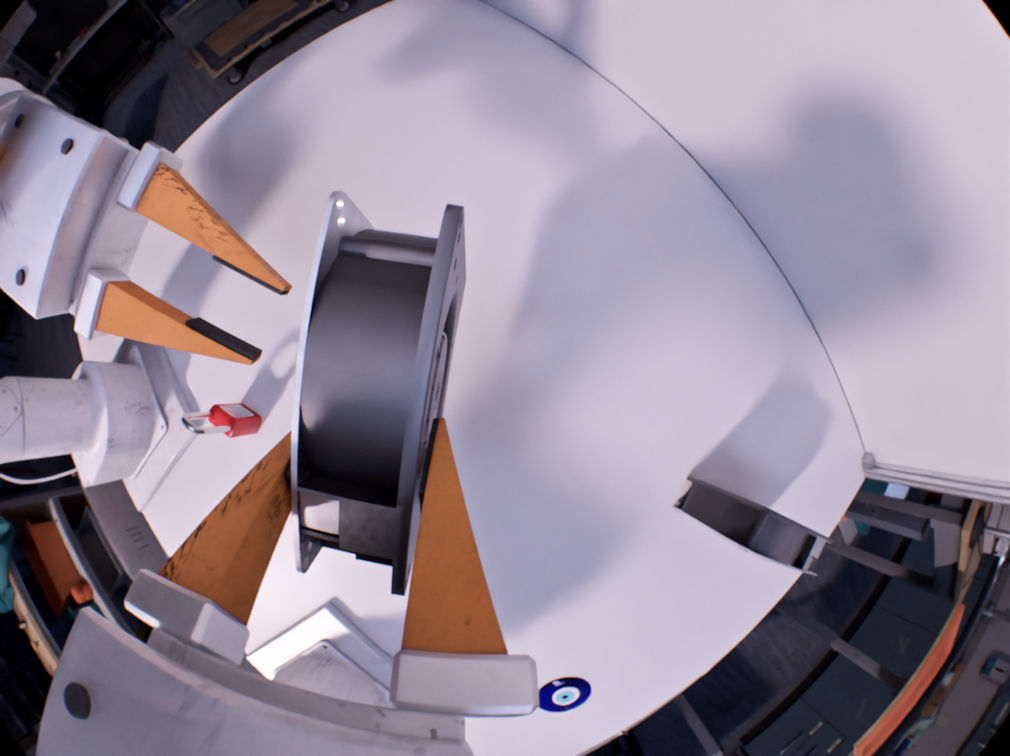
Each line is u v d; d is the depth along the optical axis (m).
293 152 0.304
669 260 0.319
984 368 0.106
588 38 0.288
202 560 0.053
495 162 0.314
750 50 0.165
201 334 0.094
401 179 0.308
